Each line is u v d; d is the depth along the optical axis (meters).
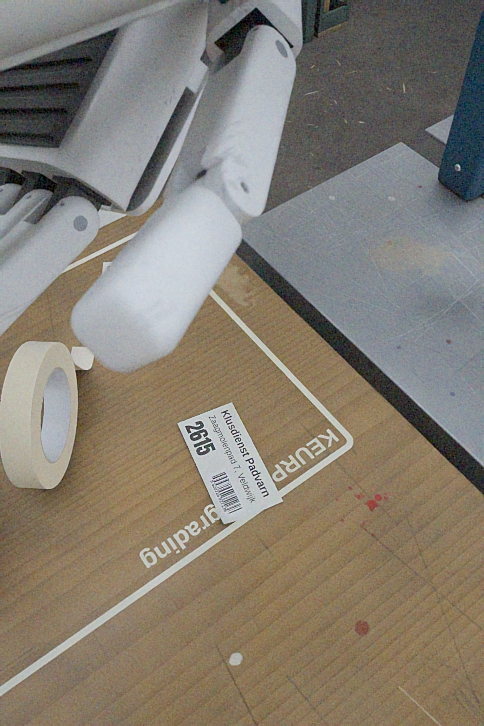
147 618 0.431
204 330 0.567
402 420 0.513
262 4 0.136
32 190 0.184
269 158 0.117
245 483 0.483
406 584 0.441
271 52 0.132
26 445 0.414
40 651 0.420
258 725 0.395
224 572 0.447
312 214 0.647
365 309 0.577
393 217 0.643
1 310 0.163
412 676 0.409
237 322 0.570
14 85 0.188
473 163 0.620
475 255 0.612
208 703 0.402
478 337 0.558
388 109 2.250
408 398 0.528
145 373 0.542
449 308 0.577
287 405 0.522
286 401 0.524
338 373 0.539
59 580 0.446
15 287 0.164
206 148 0.111
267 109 0.123
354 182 0.673
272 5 0.136
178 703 0.402
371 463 0.492
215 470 0.490
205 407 0.522
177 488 0.483
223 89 0.124
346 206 0.653
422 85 2.328
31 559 0.454
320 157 2.109
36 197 0.182
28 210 0.181
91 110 0.165
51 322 0.574
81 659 0.417
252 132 0.116
